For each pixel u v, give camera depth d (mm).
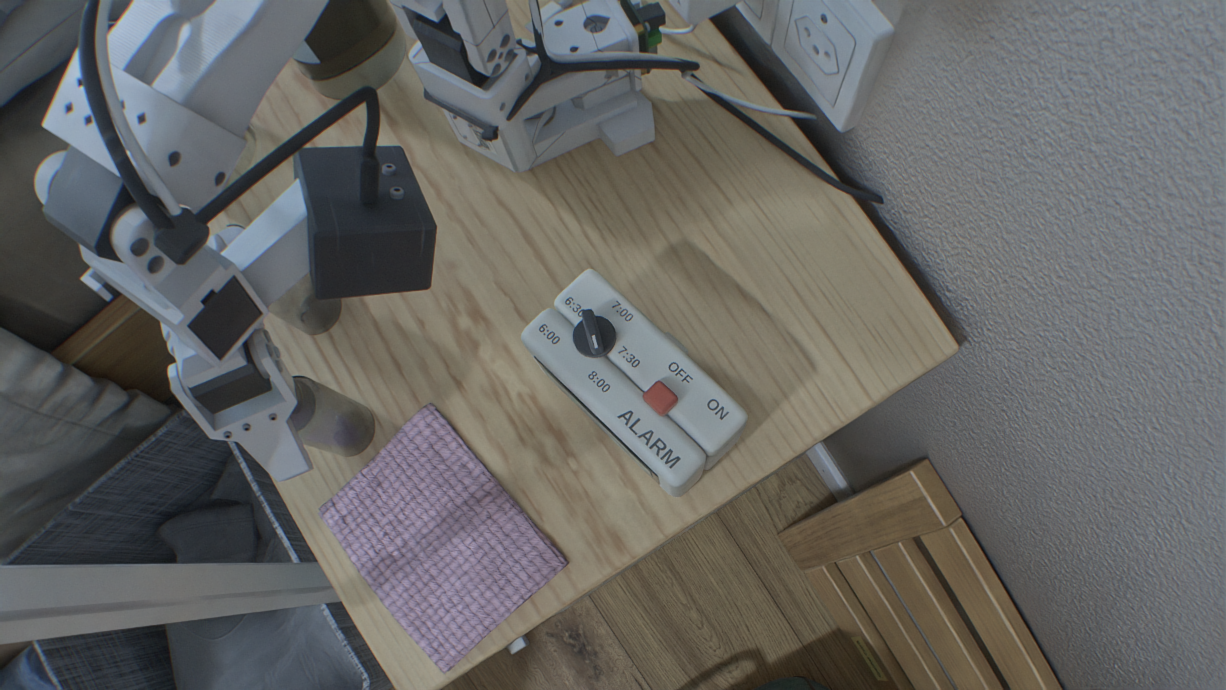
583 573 417
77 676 637
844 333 419
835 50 340
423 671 417
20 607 234
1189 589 363
